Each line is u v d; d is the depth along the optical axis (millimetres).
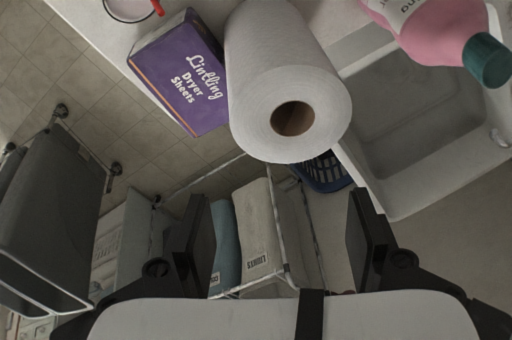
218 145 1845
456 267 1223
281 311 78
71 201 1368
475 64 276
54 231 1194
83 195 1465
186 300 82
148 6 372
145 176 1943
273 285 1596
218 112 523
